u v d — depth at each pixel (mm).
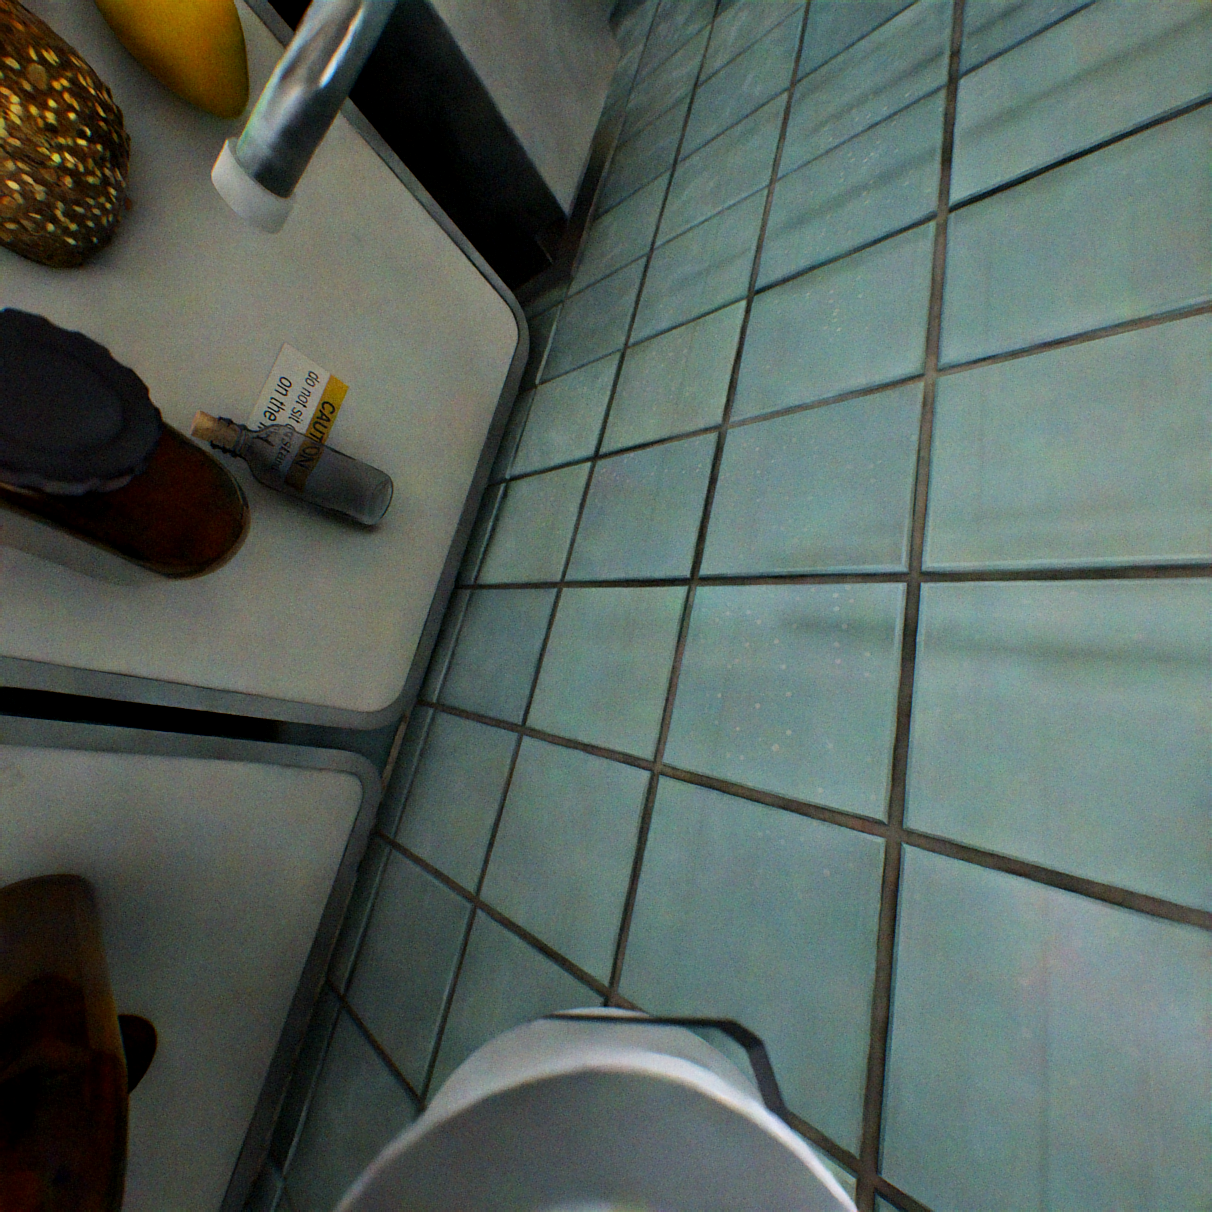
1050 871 145
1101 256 190
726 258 331
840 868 174
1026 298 201
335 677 319
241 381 270
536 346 461
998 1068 136
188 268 249
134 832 243
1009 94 239
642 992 202
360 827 336
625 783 240
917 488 206
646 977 203
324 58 154
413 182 345
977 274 218
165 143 240
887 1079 149
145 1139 252
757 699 214
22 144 183
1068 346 186
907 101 279
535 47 376
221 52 226
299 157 167
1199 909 125
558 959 234
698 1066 81
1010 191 222
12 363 81
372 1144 261
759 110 366
